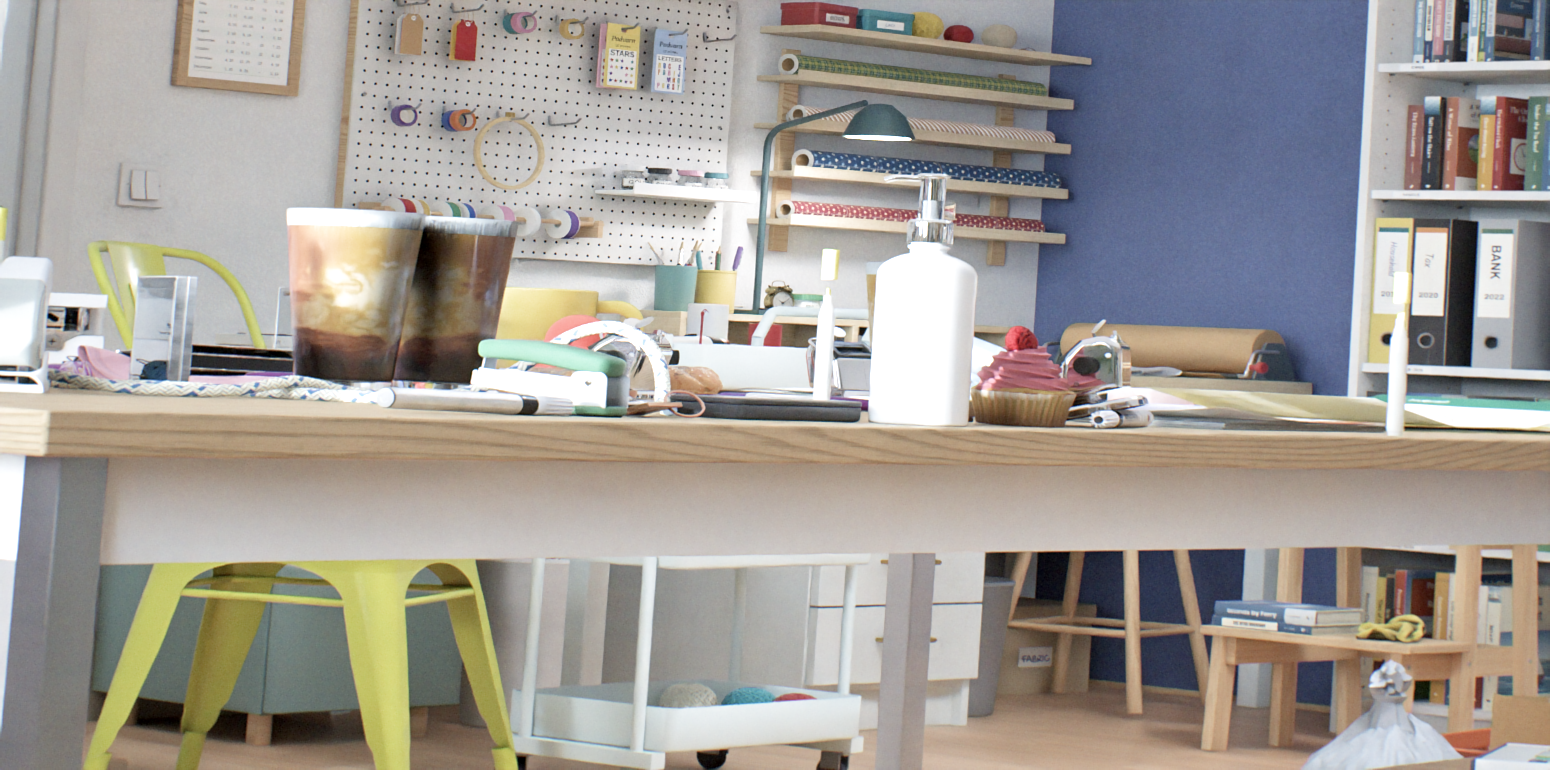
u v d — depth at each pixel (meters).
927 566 3.556
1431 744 4.724
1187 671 7.562
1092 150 7.870
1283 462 2.632
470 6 6.808
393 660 5.063
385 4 6.672
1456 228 6.941
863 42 7.496
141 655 5.177
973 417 2.712
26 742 1.975
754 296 7.212
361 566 5.095
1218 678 6.517
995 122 7.843
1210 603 7.546
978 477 2.491
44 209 6.201
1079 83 7.913
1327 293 7.456
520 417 2.191
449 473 2.176
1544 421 3.063
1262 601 6.612
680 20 7.170
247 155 6.503
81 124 6.267
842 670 5.794
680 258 7.094
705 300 7.104
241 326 6.486
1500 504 2.905
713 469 2.323
